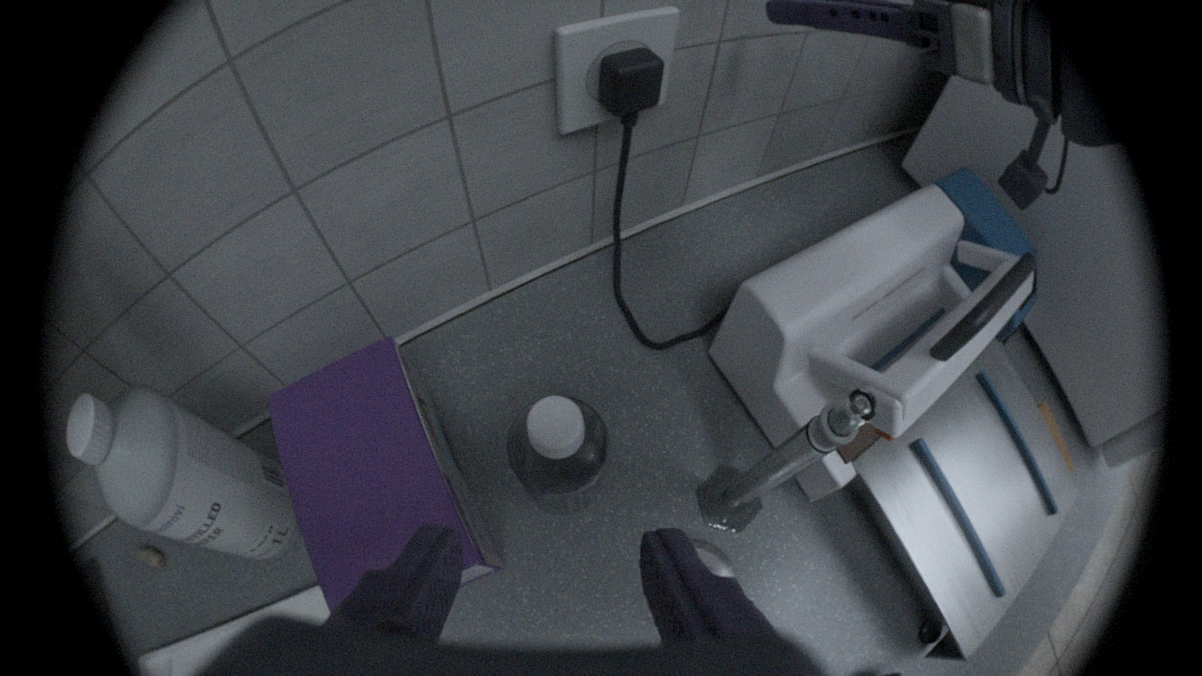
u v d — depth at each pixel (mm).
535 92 287
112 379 235
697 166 446
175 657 284
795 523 381
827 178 536
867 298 342
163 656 280
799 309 317
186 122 161
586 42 259
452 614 343
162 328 245
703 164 448
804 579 363
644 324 446
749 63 350
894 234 351
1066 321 387
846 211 517
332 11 169
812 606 354
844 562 368
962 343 247
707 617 82
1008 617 337
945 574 295
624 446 403
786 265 332
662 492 389
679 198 479
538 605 351
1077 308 365
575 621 347
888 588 358
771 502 388
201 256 231
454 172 310
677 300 457
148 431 195
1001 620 337
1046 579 349
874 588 358
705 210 502
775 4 240
